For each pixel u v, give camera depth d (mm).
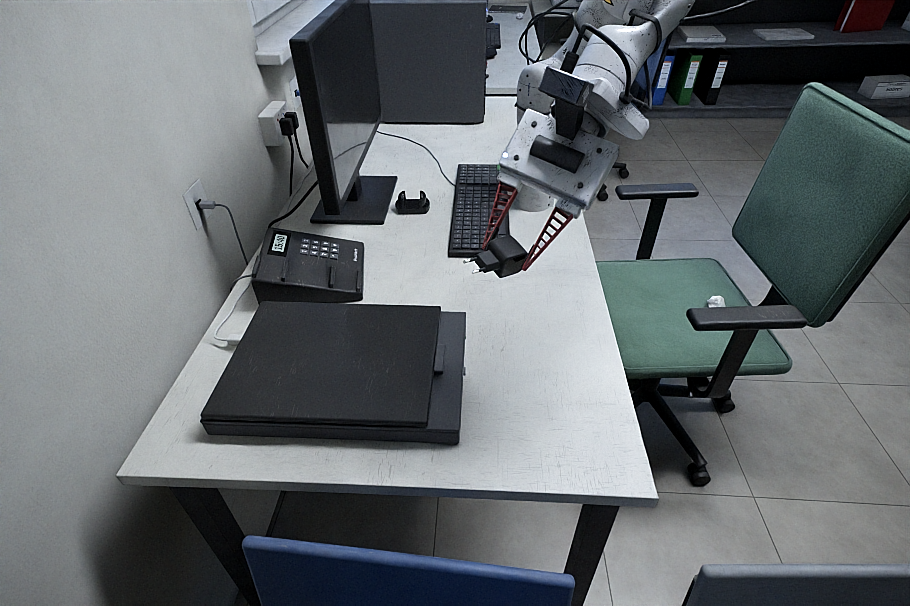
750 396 1758
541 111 1100
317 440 765
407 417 733
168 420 798
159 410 814
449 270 1086
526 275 1068
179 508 1037
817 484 1510
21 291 673
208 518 860
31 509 698
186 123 1026
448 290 1034
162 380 968
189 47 1032
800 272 1224
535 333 934
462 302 1005
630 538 1394
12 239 659
